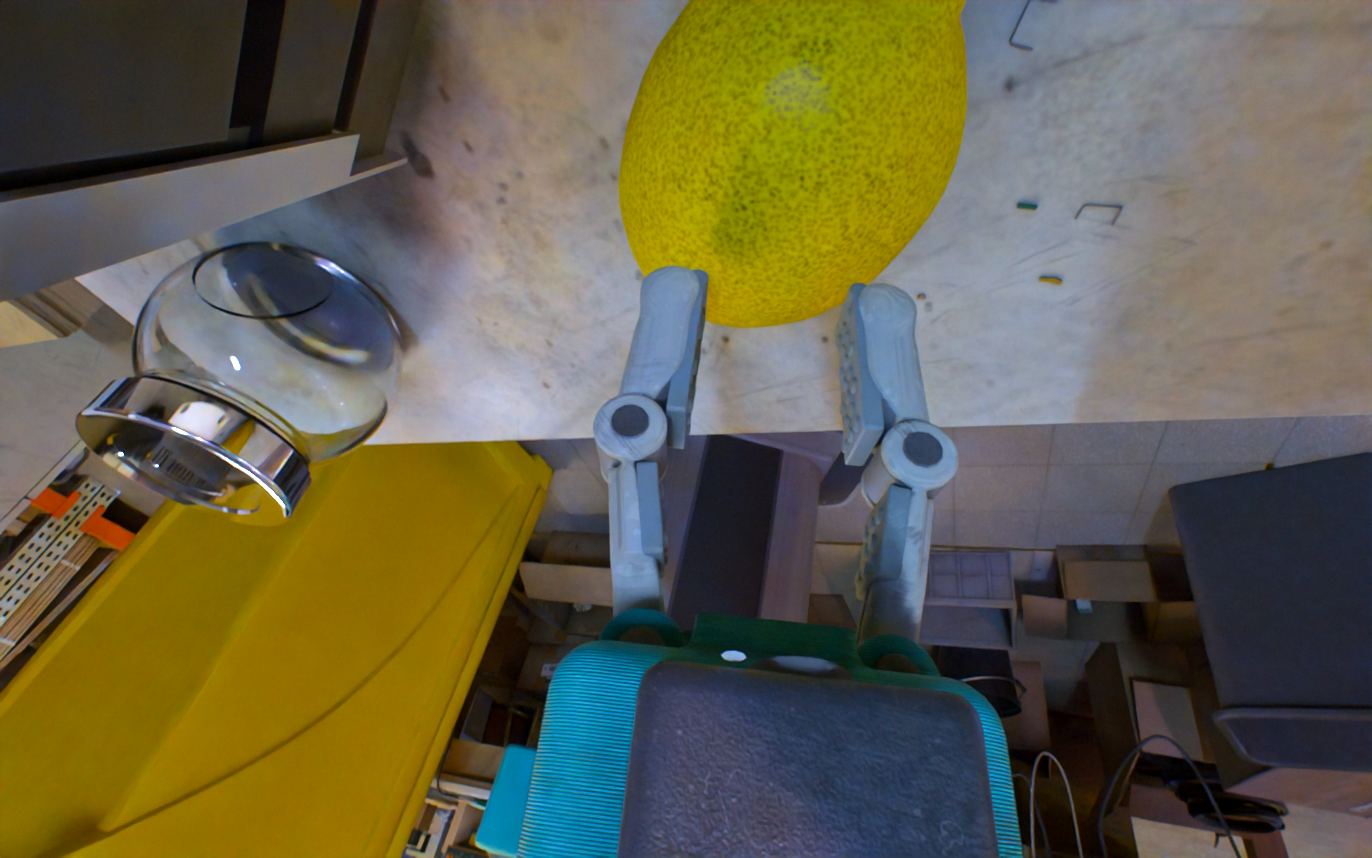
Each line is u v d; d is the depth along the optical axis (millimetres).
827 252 135
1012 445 1459
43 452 1368
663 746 56
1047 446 1437
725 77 121
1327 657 1114
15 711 1405
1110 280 204
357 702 1346
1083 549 1692
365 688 1365
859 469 1196
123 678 1300
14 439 1328
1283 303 197
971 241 204
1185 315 208
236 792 1133
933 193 136
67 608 3102
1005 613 1957
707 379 283
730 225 134
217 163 97
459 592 1616
